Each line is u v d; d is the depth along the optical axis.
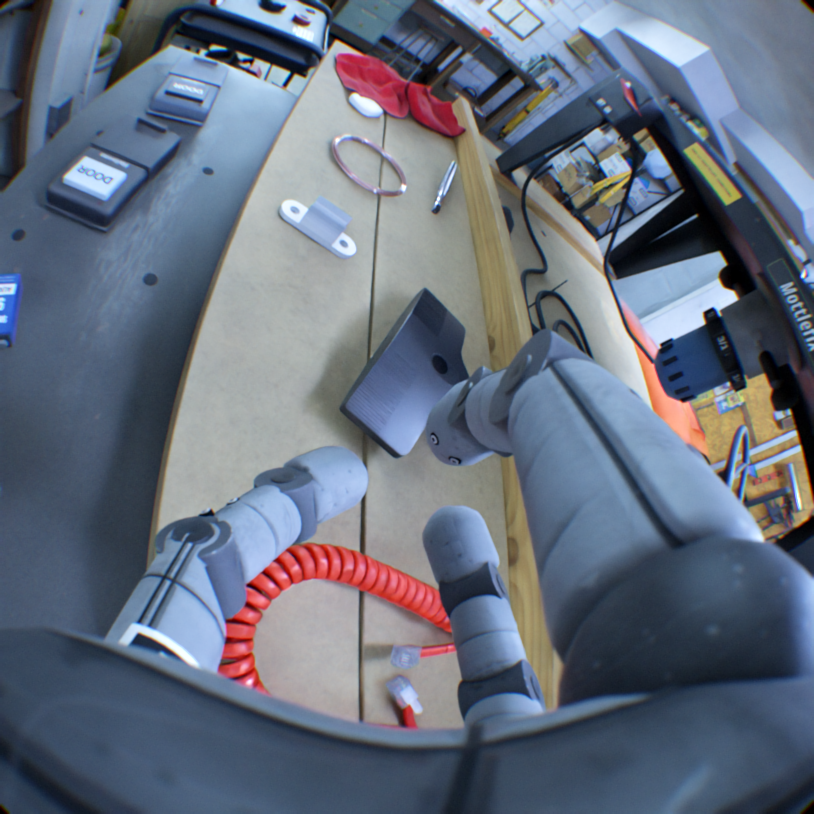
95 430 0.193
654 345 1.234
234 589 0.075
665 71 2.108
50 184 0.180
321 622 0.196
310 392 0.246
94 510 0.178
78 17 0.403
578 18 2.619
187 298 0.259
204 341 0.211
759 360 0.362
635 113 0.351
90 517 0.175
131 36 0.882
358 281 0.307
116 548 0.179
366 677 0.197
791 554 0.194
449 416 0.100
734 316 0.412
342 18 2.363
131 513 0.192
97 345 0.207
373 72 0.470
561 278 0.606
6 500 0.142
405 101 0.495
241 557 0.079
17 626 0.121
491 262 0.420
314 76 0.397
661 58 1.911
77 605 0.151
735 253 0.575
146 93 0.281
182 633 0.050
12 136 0.570
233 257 0.241
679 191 2.814
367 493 0.246
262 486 0.100
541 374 0.054
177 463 0.181
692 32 1.496
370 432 0.238
